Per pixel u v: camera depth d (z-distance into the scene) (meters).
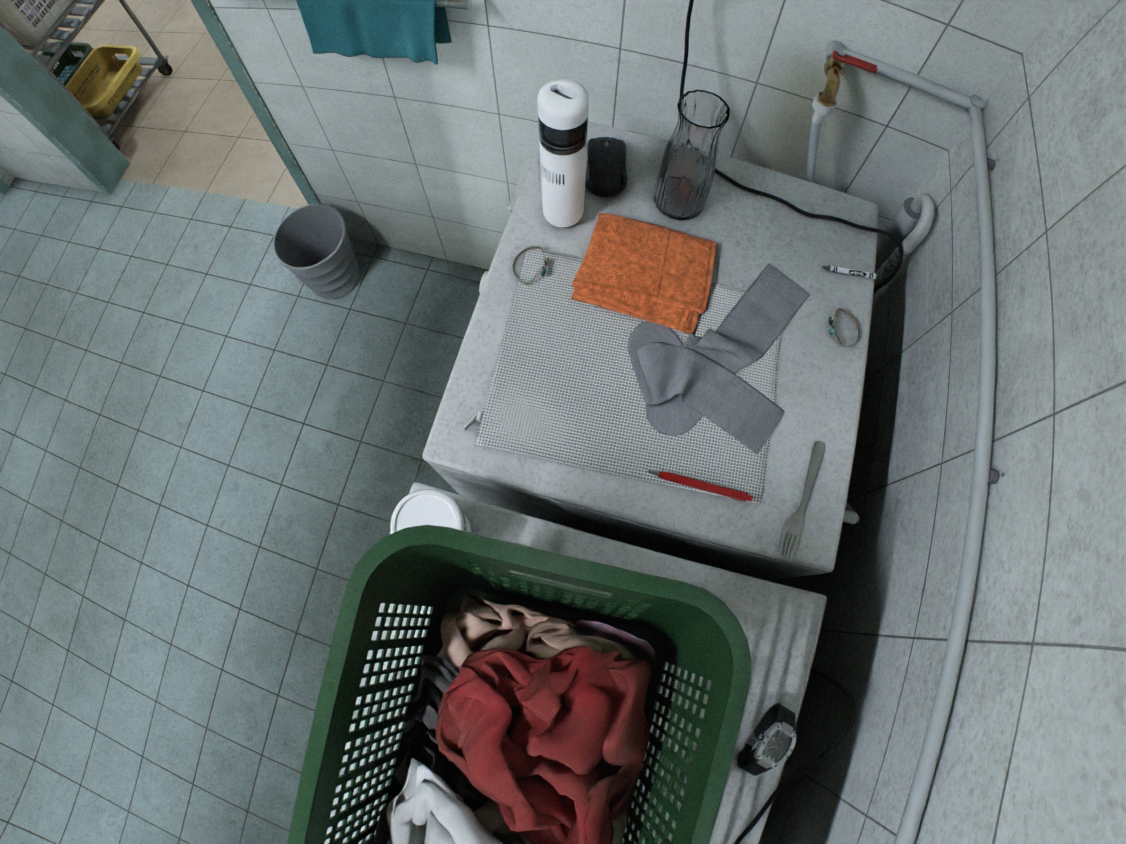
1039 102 0.669
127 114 2.276
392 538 0.549
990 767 0.491
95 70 2.142
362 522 1.785
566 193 0.814
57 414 1.885
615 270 0.867
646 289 0.859
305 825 0.475
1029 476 0.588
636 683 0.601
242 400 1.892
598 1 0.925
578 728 0.565
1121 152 0.507
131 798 1.530
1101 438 0.479
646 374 0.828
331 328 1.956
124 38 2.436
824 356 0.851
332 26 1.006
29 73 1.601
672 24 0.930
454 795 0.542
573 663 0.599
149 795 1.536
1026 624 0.520
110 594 1.714
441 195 1.653
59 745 1.568
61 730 1.582
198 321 1.973
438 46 1.116
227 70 2.318
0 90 1.544
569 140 0.711
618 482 0.804
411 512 0.700
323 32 1.027
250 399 1.892
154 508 1.794
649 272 0.866
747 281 0.883
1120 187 0.502
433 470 1.827
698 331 0.861
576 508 0.834
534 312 0.870
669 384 0.825
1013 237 0.711
